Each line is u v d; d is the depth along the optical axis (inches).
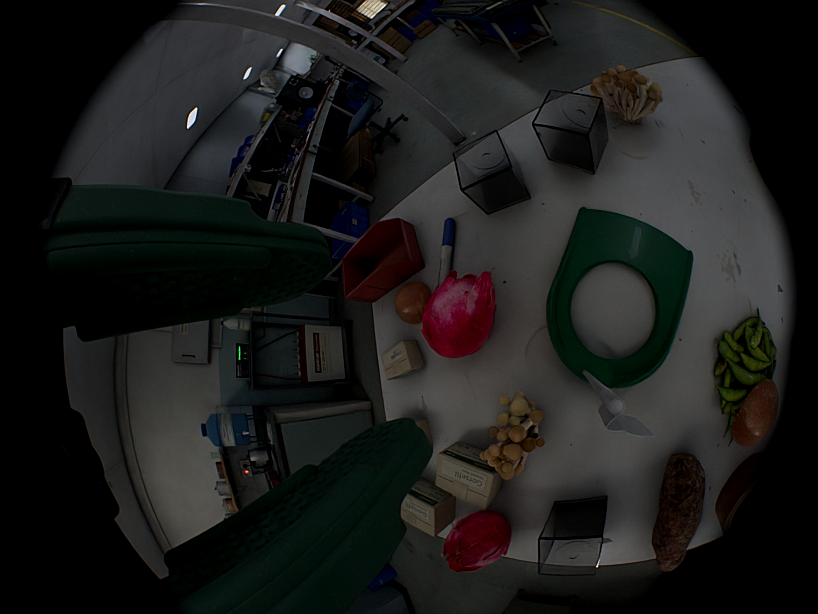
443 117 42.07
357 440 2.24
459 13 25.62
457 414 12.33
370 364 70.32
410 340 15.83
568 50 20.62
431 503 10.24
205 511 28.08
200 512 26.49
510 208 10.96
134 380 27.25
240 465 45.49
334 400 77.39
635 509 3.57
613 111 5.03
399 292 15.10
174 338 40.35
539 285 9.69
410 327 15.95
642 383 5.50
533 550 6.46
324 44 18.73
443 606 30.40
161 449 27.12
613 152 6.17
